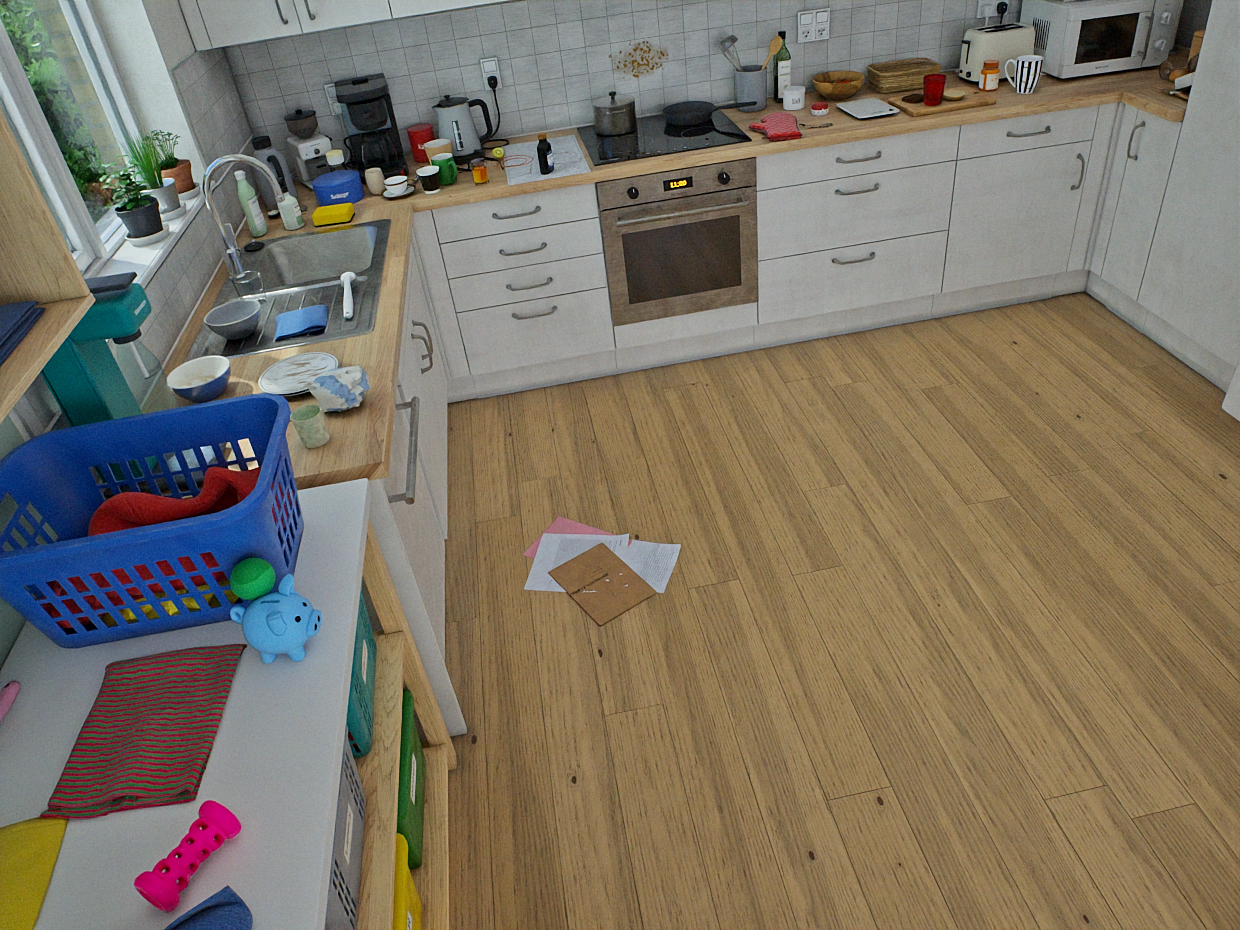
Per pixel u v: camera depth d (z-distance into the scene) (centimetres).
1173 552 248.8
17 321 121.2
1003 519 268.5
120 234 242.0
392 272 251.5
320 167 321.6
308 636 130.6
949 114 314.6
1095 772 196.9
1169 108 295.9
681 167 309.1
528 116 349.2
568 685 235.7
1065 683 217.5
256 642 127.8
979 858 184.3
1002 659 225.9
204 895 102.4
